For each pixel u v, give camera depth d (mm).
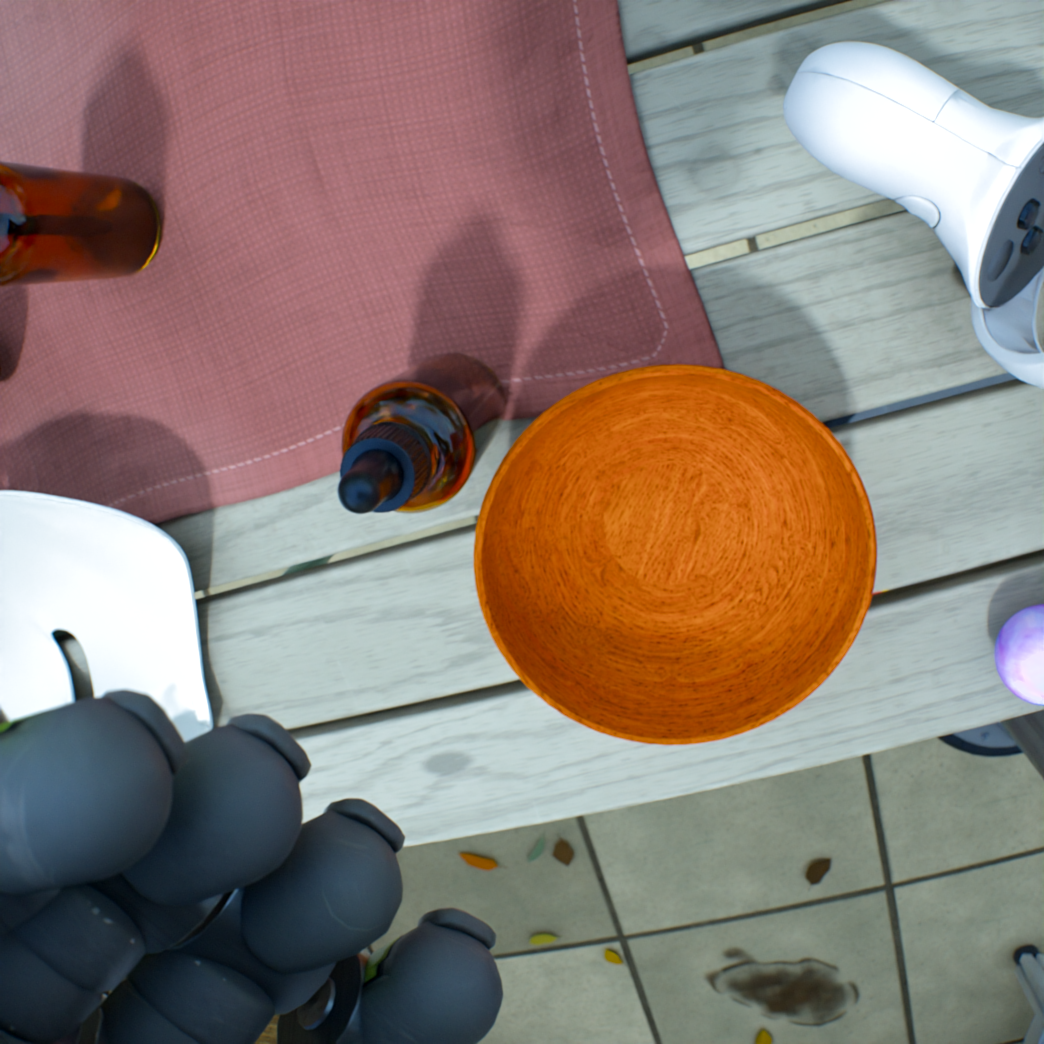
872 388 278
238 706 345
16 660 348
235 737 73
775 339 277
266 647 335
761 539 283
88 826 52
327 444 305
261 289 291
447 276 283
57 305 300
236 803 68
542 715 329
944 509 287
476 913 1258
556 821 1191
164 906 72
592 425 267
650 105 261
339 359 296
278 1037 92
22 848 51
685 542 292
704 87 257
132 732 57
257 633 333
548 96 260
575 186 269
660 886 1204
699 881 1194
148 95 275
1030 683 269
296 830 73
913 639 302
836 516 256
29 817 51
